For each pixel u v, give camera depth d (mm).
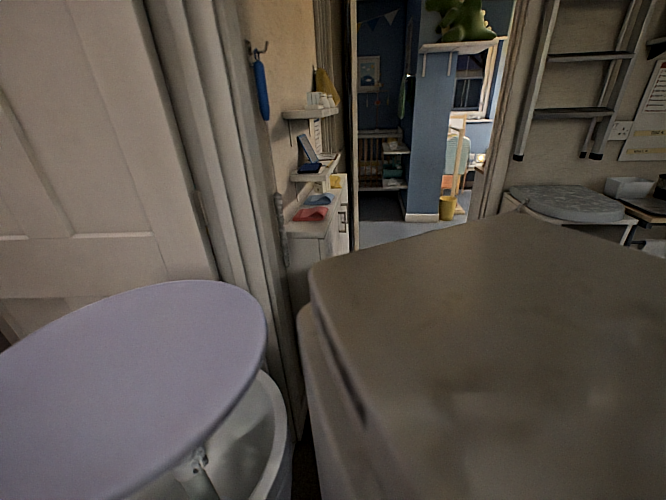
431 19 2377
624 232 1247
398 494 235
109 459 354
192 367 477
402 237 2875
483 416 244
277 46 851
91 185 650
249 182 669
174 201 654
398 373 286
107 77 541
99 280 760
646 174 1522
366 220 3325
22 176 632
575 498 192
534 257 482
